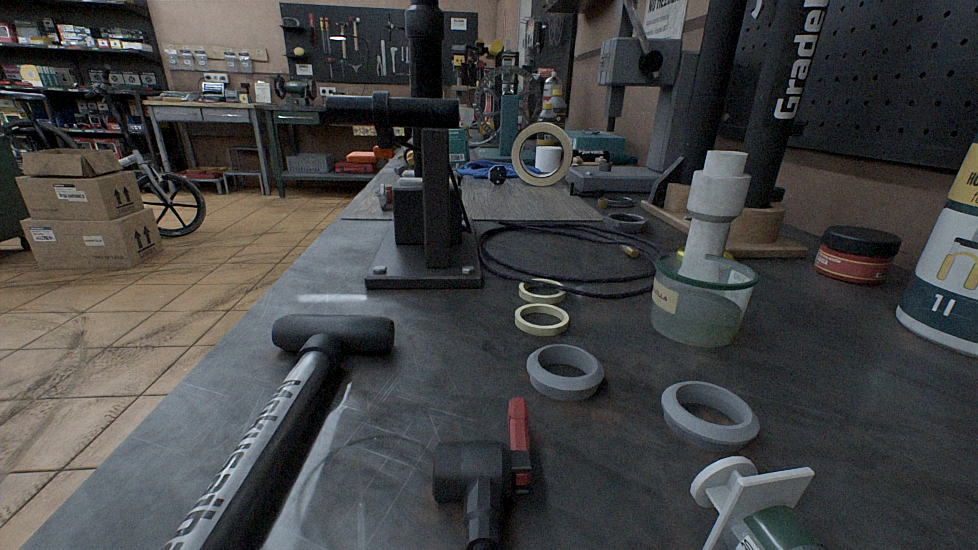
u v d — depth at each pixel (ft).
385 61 15.318
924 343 1.018
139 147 15.455
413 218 1.413
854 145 1.636
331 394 0.786
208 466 0.632
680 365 0.903
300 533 0.540
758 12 2.066
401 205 1.393
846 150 1.669
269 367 0.858
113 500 0.579
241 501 0.520
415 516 0.565
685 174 1.959
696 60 2.369
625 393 0.811
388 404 0.765
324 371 0.774
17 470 4.249
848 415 0.775
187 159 16.158
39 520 3.775
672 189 1.968
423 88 1.356
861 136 1.610
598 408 0.770
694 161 1.921
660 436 0.711
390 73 15.476
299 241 10.756
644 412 0.764
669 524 0.565
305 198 15.026
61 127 14.233
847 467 0.665
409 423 0.722
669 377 0.862
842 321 1.108
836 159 1.786
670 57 2.347
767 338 1.017
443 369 0.866
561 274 1.349
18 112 13.903
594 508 0.583
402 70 15.467
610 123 2.546
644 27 3.510
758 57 2.140
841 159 1.763
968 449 0.710
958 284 0.955
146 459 0.642
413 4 1.287
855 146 1.633
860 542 0.553
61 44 13.859
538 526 0.557
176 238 10.697
